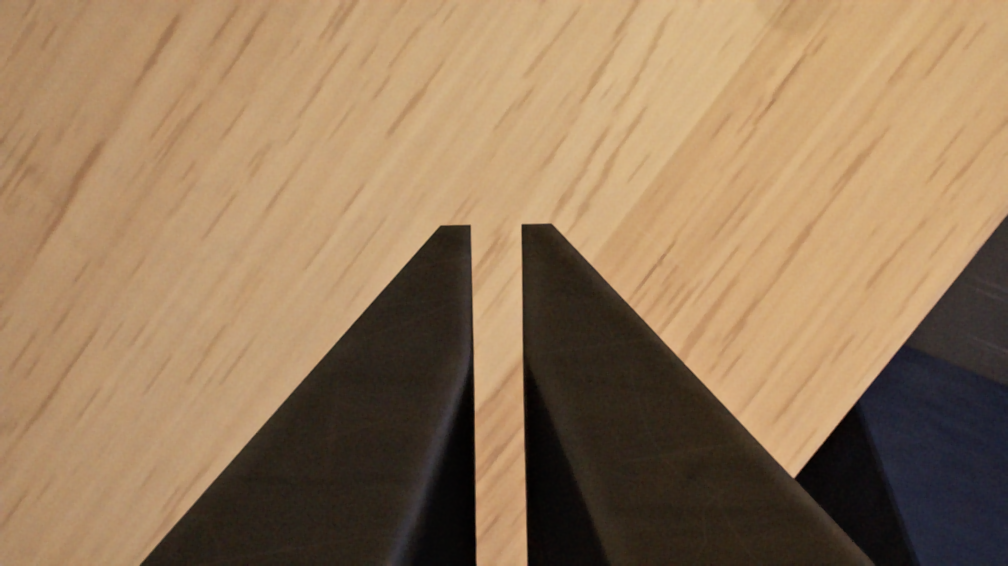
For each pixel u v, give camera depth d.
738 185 0.354
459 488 0.110
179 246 0.357
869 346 0.361
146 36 0.348
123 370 0.362
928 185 0.354
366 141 0.352
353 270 0.358
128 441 0.365
